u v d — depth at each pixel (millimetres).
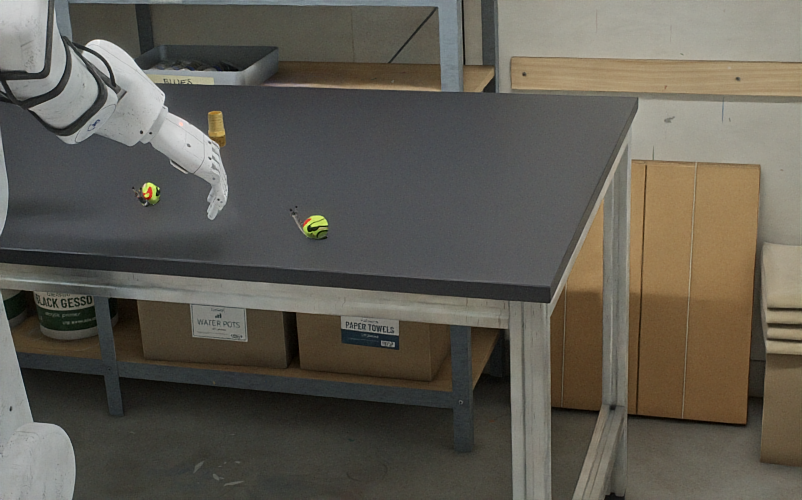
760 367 3005
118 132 1661
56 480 1773
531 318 1658
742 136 2845
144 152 2230
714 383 2899
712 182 2824
